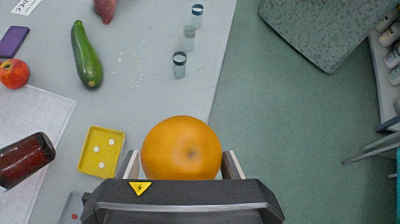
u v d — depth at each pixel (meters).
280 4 1.488
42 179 0.383
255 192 0.130
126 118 0.446
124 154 0.418
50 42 0.508
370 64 1.703
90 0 0.570
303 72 1.596
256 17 1.776
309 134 1.411
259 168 1.308
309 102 1.502
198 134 0.186
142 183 0.133
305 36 1.486
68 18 0.541
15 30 0.505
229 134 1.377
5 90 0.447
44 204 0.366
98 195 0.123
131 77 0.482
